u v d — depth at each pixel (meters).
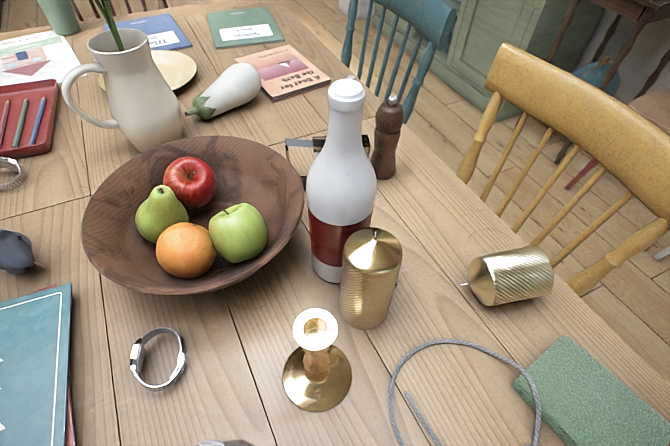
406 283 0.543
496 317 0.513
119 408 0.428
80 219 0.603
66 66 0.904
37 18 2.797
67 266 0.547
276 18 1.112
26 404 0.407
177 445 0.406
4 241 0.471
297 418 0.426
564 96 0.651
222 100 0.761
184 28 1.054
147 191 0.577
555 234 1.591
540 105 0.690
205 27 1.062
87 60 0.927
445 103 2.207
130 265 0.495
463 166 0.863
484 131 0.802
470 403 0.441
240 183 0.616
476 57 2.084
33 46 0.963
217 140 0.603
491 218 0.628
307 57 0.965
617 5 1.421
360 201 0.411
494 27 1.916
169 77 0.875
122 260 0.491
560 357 0.459
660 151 0.538
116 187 0.541
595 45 1.955
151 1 3.051
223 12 1.116
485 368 0.468
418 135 2.004
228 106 0.777
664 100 1.443
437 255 0.576
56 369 0.431
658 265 1.502
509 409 0.438
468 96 2.209
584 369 0.451
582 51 1.995
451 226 0.614
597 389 0.436
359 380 0.455
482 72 2.081
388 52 1.072
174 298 0.518
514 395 0.448
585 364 0.454
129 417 0.422
